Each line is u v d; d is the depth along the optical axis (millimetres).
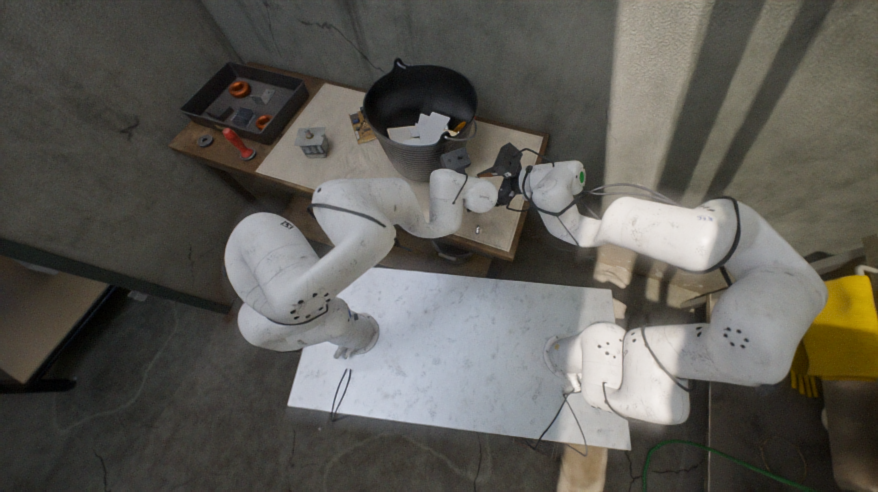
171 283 1327
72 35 825
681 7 641
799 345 1313
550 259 1768
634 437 1378
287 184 1006
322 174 1018
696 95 784
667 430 1385
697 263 390
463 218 928
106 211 1026
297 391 855
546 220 629
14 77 753
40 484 1358
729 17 626
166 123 1118
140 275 1194
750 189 969
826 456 1150
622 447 775
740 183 963
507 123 1097
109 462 1391
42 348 1399
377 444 1398
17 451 1417
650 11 667
